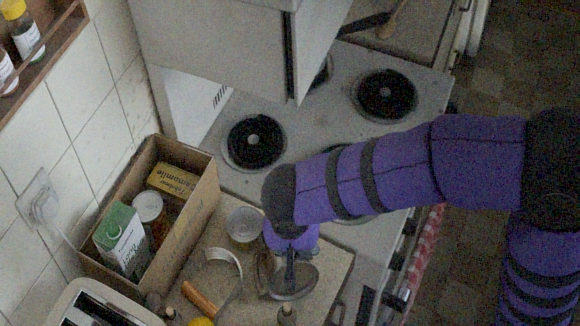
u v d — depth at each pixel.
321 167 0.566
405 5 1.256
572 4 1.933
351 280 1.096
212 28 0.896
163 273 1.088
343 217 0.557
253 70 0.894
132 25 1.057
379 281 1.020
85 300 1.025
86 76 1.009
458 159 0.410
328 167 0.553
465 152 0.404
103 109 1.079
